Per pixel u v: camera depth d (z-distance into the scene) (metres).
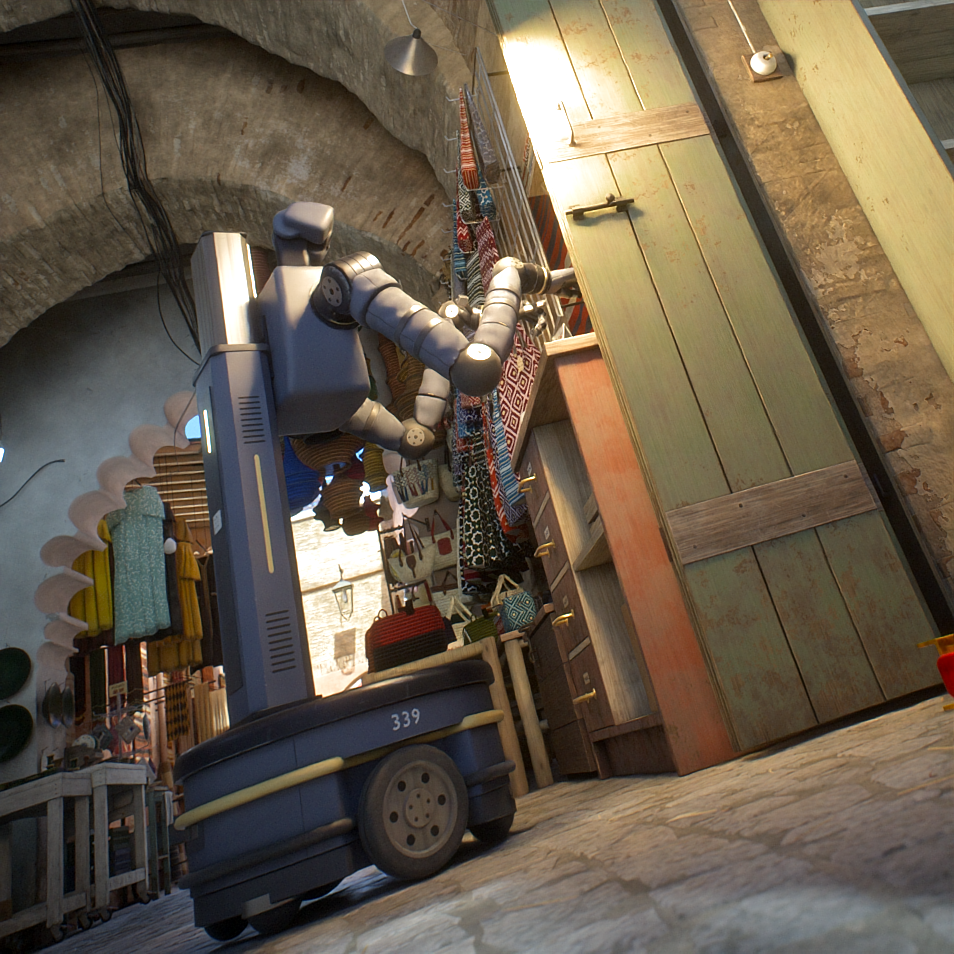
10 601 7.575
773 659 1.529
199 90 7.029
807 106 2.158
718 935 0.507
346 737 1.390
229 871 1.331
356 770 1.415
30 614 7.549
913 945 0.396
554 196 1.957
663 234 1.912
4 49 6.758
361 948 0.912
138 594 8.934
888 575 1.619
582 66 2.111
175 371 8.671
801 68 2.163
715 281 1.870
